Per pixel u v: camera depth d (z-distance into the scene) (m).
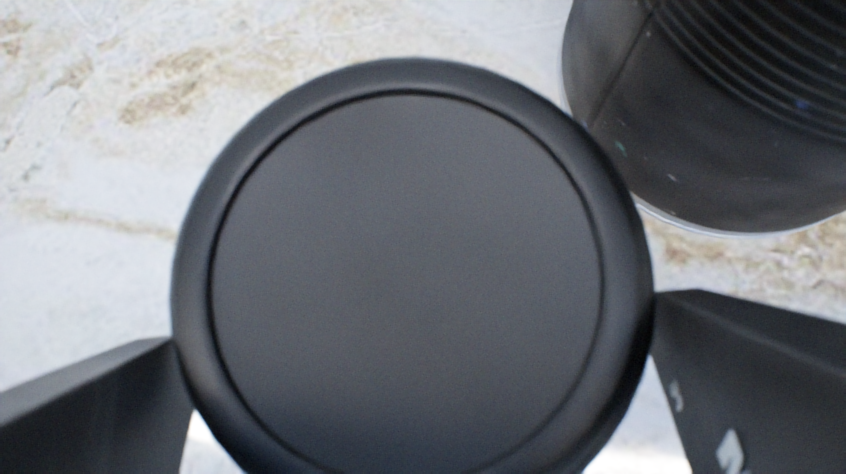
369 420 0.076
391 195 0.082
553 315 0.077
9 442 0.057
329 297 0.080
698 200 0.161
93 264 0.193
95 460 0.070
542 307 0.078
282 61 0.202
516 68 0.196
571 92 0.180
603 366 0.073
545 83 0.195
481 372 0.076
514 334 0.077
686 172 0.150
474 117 0.084
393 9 0.203
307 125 0.085
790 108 0.109
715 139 0.131
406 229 0.081
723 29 0.103
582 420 0.072
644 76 0.133
